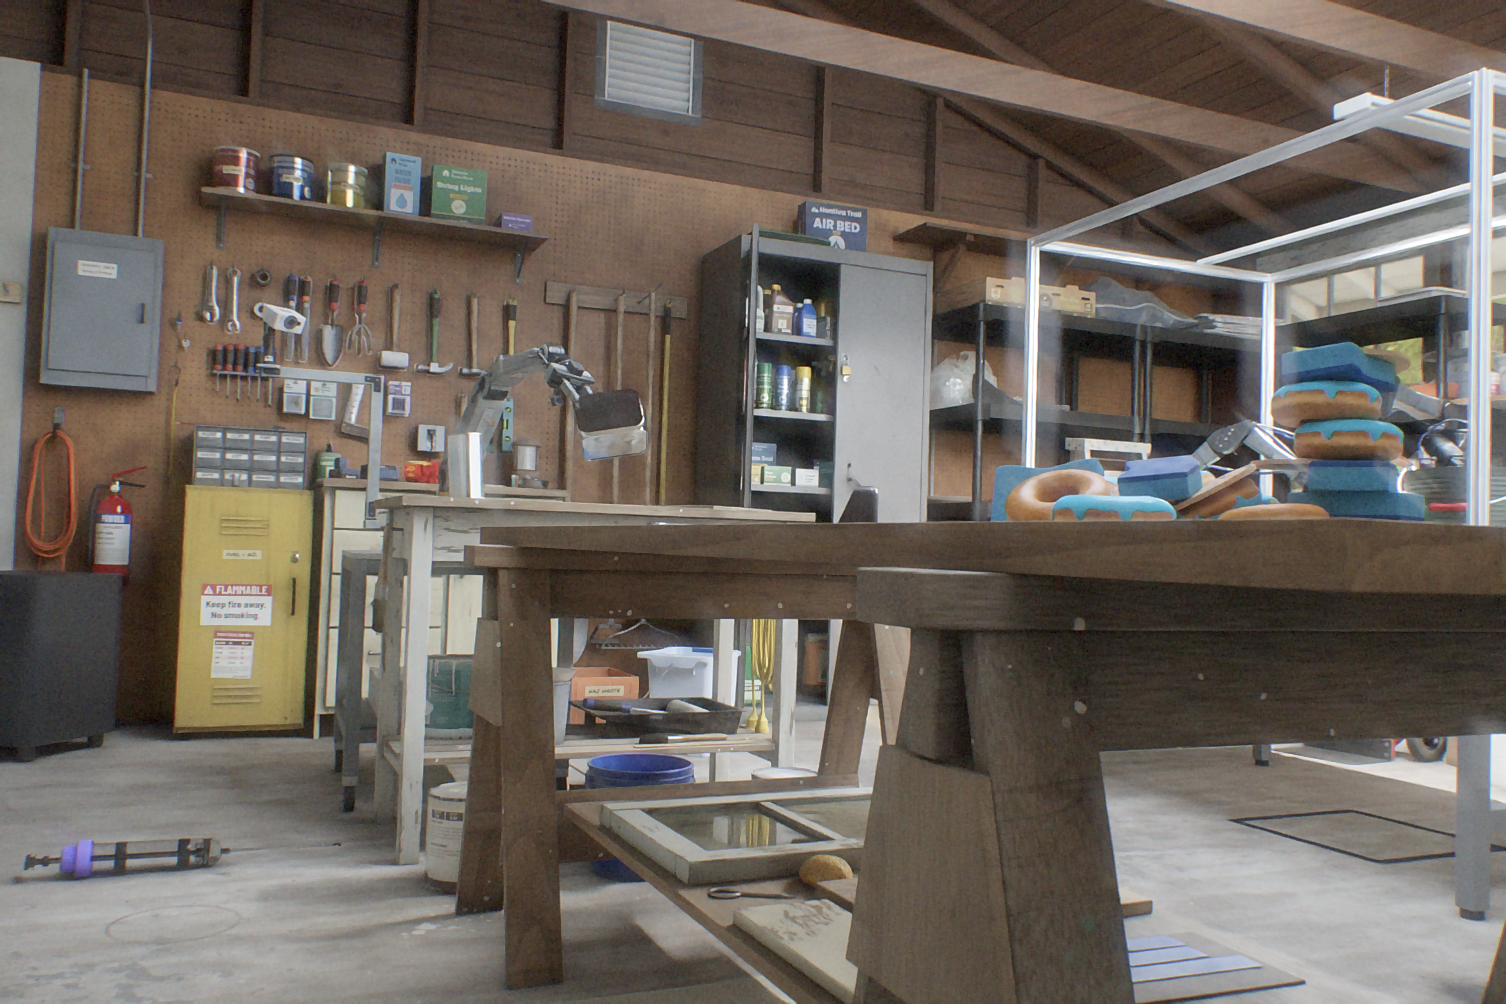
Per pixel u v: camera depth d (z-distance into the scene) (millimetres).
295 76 4738
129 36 4502
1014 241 5678
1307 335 5553
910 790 845
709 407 5154
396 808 3158
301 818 3014
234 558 4112
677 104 5404
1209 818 3352
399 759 2744
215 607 4085
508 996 1885
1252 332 5831
